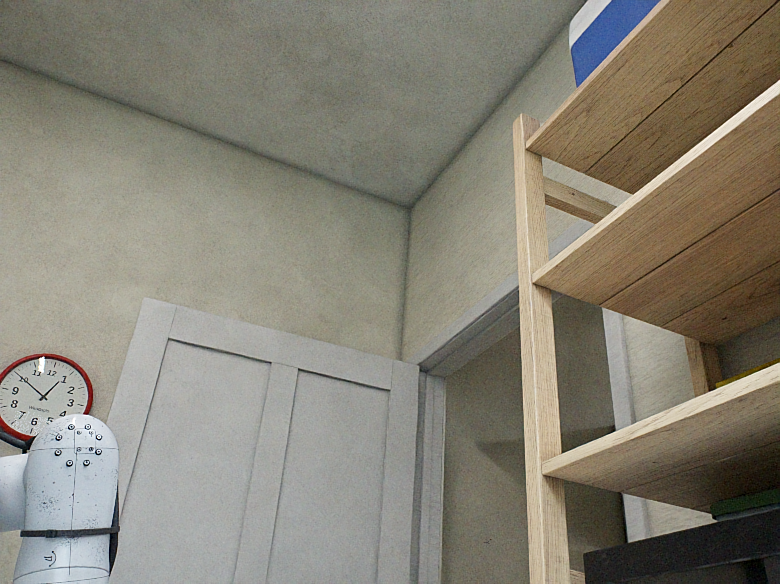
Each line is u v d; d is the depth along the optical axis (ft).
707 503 3.362
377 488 7.233
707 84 3.704
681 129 3.989
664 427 2.569
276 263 8.608
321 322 8.505
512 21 7.265
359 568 6.767
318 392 7.486
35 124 8.006
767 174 2.872
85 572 1.729
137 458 6.434
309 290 8.642
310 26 7.492
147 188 8.279
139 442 6.464
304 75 8.075
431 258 8.789
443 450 7.916
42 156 7.860
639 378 4.754
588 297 3.777
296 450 7.080
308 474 7.010
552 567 2.949
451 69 7.854
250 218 8.744
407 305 9.077
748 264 3.418
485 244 7.504
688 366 4.384
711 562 2.340
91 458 1.834
